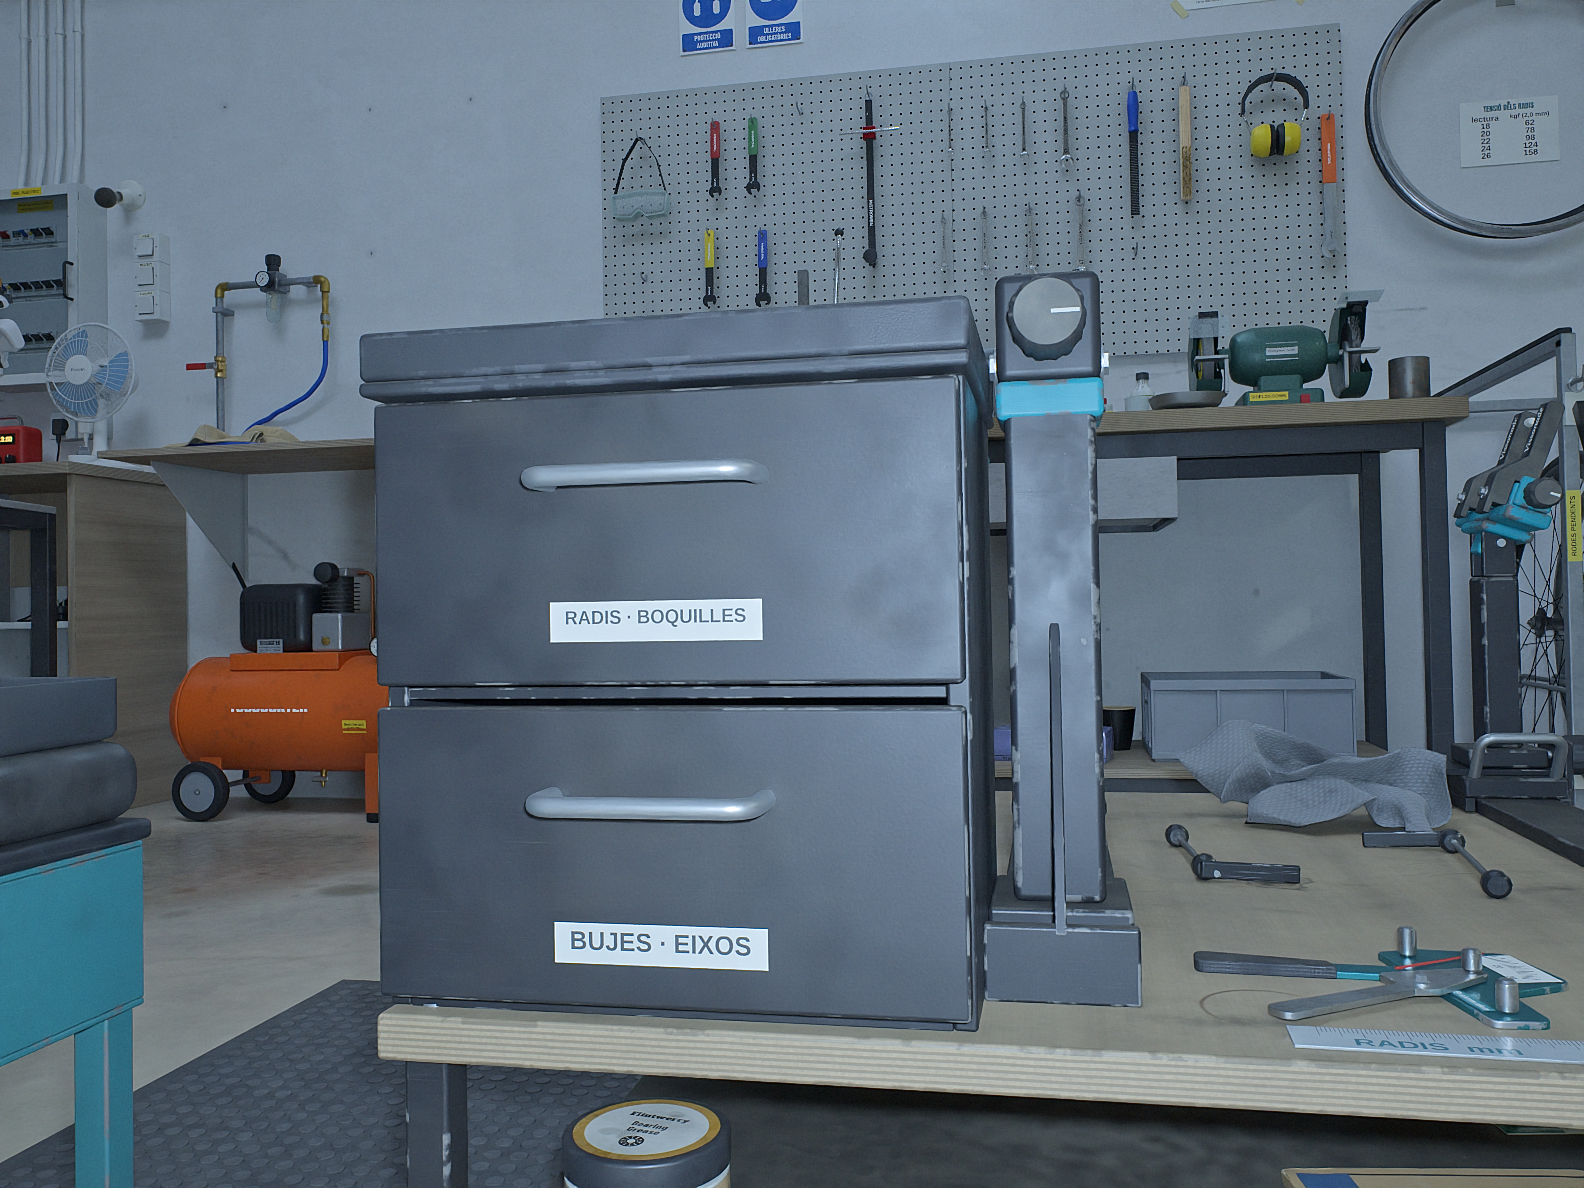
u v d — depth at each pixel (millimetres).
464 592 657
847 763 617
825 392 622
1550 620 2489
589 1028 641
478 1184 1134
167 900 2294
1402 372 2513
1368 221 3020
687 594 634
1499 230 2870
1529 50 2957
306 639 3182
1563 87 2941
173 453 3111
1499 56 2969
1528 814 1112
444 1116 666
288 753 3143
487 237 3464
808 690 637
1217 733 1200
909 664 611
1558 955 732
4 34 3779
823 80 3262
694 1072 629
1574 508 2158
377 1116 1290
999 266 3166
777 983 622
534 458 651
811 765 620
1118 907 715
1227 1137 907
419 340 660
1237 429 2523
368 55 3543
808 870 620
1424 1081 563
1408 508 2992
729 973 627
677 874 633
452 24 3494
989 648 797
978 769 661
